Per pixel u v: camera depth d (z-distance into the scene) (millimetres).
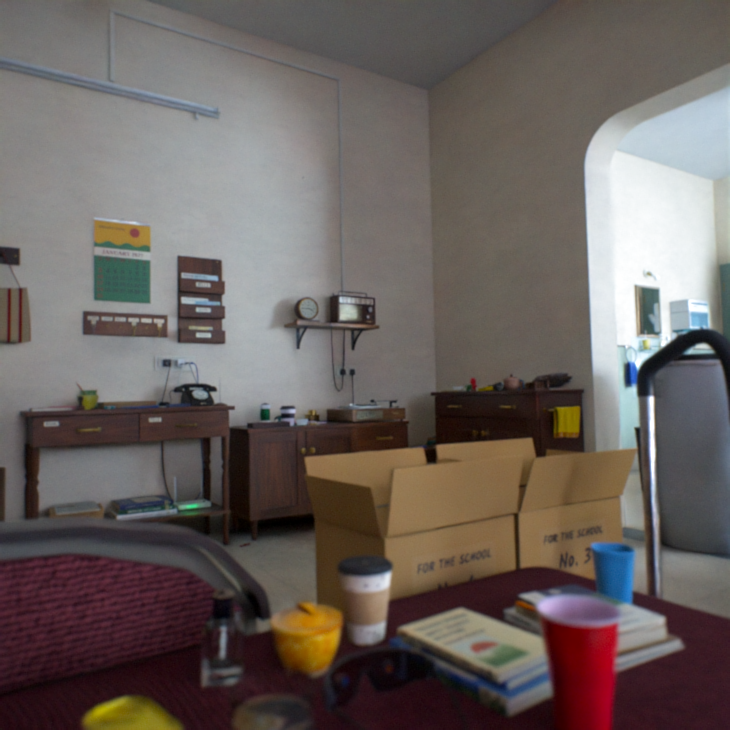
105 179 3425
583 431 3478
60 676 855
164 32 3653
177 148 3656
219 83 3823
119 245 3439
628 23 3289
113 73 3470
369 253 4364
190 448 3597
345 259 4252
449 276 4507
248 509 3339
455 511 1401
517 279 3941
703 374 2953
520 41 3943
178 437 3160
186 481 3574
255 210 3907
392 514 1295
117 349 3409
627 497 4475
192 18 3752
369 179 4400
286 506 3438
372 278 4366
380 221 4432
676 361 3038
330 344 4149
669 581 2522
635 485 5016
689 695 727
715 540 2911
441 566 1383
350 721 638
